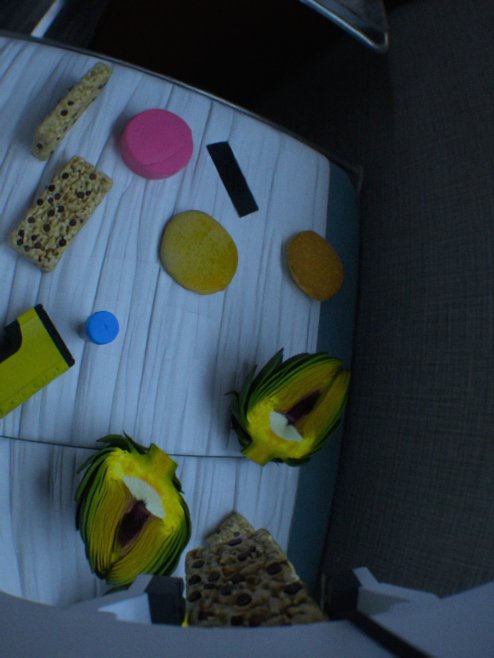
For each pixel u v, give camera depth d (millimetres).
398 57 505
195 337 324
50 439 255
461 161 404
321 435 332
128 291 295
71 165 257
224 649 55
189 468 314
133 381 294
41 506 245
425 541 359
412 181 471
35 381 235
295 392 308
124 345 291
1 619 52
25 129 248
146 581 103
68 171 254
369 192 538
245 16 622
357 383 503
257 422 308
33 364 236
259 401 302
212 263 323
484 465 328
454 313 397
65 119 230
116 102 290
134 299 297
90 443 272
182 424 313
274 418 311
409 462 409
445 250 418
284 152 385
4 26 840
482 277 371
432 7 435
